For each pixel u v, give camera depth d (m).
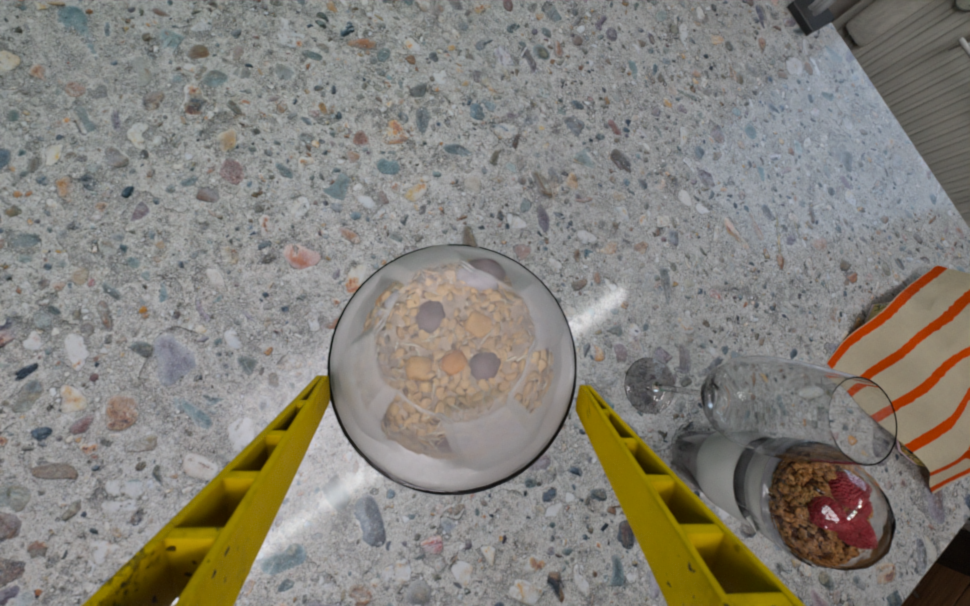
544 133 0.491
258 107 0.425
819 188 0.567
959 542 0.774
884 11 0.940
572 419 0.439
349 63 0.454
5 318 0.350
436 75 0.474
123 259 0.376
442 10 0.489
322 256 0.413
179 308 0.379
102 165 0.386
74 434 0.347
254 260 0.399
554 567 0.410
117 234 0.379
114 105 0.396
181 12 0.425
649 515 0.090
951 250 0.600
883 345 0.517
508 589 0.398
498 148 0.475
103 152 0.388
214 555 0.066
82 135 0.386
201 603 0.062
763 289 0.519
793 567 0.464
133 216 0.384
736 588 0.079
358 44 0.460
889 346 0.514
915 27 0.936
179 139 0.404
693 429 0.467
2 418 0.339
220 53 0.426
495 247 0.454
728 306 0.504
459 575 0.391
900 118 1.043
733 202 0.532
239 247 0.399
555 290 0.460
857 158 0.592
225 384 0.377
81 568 0.333
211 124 0.412
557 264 0.466
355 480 0.386
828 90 0.602
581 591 0.412
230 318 0.387
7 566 0.324
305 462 0.380
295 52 0.443
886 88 1.035
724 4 0.587
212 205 0.400
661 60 0.546
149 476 0.353
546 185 0.480
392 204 0.437
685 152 0.529
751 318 0.508
